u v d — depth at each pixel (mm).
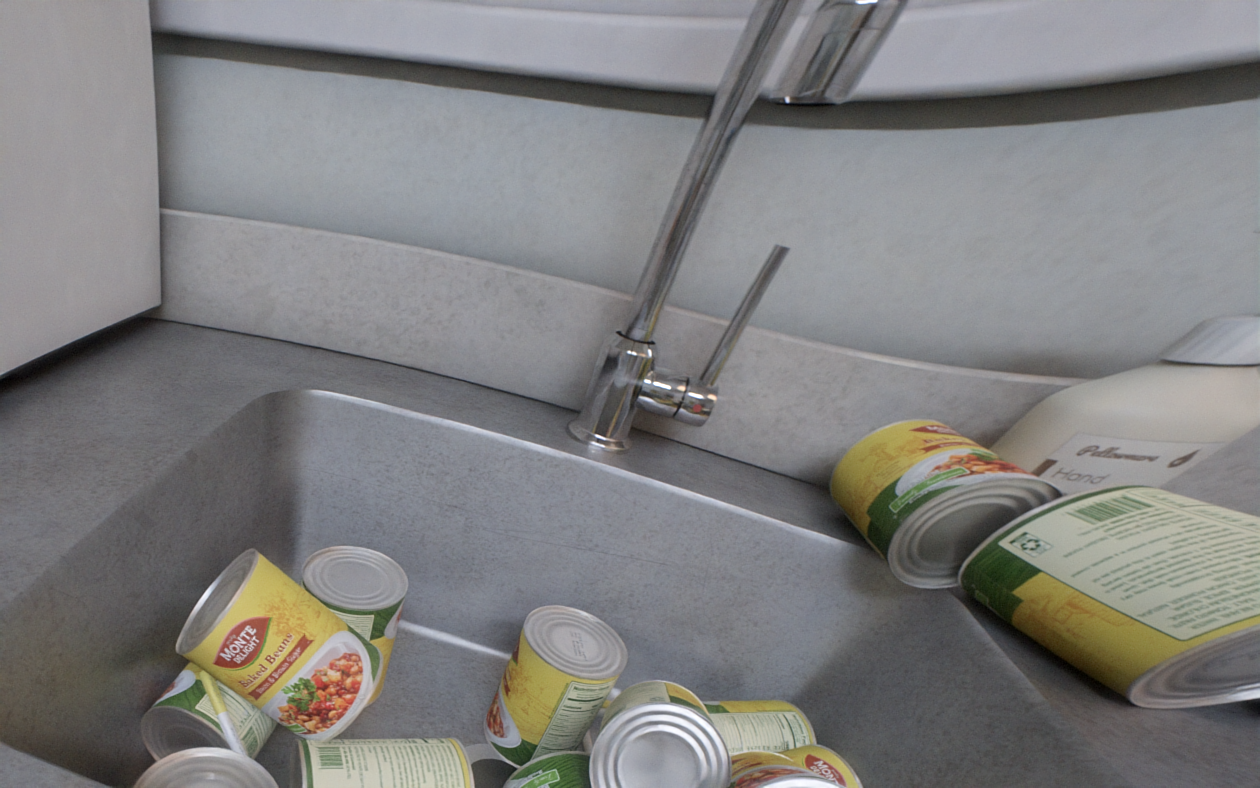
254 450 479
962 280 407
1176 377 339
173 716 408
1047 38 341
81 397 444
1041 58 345
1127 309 400
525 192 456
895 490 372
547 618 457
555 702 434
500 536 507
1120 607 299
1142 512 309
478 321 503
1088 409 351
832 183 397
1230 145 361
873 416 442
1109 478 358
